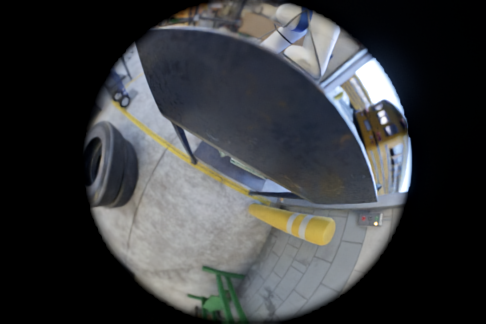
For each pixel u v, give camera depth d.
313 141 0.171
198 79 0.148
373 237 0.237
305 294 0.313
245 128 0.230
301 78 0.092
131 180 0.765
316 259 0.534
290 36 0.174
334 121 0.115
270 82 0.117
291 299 0.342
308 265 0.548
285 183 0.420
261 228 1.309
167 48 0.083
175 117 0.320
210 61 0.110
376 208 0.313
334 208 0.655
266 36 1.370
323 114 0.118
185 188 1.126
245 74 0.118
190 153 0.892
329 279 0.294
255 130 0.222
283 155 0.257
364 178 0.157
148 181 0.959
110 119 0.746
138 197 0.848
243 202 1.325
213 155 1.024
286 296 0.401
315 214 0.883
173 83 0.169
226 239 1.124
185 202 1.085
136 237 0.658
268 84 0.121
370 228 0.299
